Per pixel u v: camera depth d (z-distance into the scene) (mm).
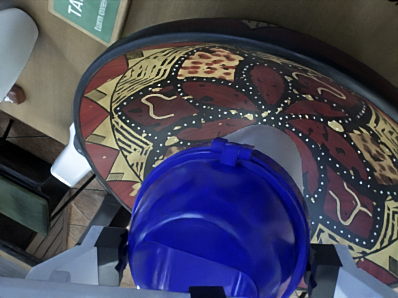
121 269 165
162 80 342
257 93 374
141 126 389
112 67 290
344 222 378
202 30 229
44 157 2435
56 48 477
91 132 366
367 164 333
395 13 296
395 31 305
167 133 406
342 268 150
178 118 397
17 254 1357
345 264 153
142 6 382
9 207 1823
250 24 227
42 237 2416
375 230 349
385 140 286
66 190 2402
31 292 119
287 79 327
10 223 2224
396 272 333
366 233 359
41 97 567
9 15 432
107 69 291
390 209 328
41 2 431
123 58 277
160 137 407
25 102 594
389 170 309
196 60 313
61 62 492
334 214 386
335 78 214
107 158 397
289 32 225
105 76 303
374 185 337
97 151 386
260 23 231
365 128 303
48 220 1805
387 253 341
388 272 341
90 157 386
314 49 216
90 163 392
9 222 2226
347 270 149
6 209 1870
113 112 360
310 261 164
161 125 397
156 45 252
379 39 315
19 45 426
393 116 217
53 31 457
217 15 357
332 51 219
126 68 302
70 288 122
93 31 415
